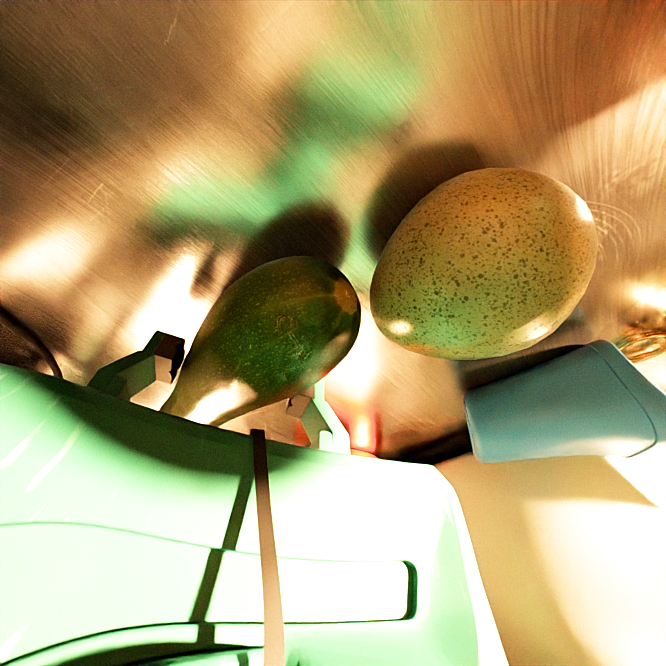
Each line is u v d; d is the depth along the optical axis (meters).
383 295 0.086
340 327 0.084
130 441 0.074
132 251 0.117
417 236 0.073
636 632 0.129
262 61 0.069
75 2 0.064
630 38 0.065
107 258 0.120
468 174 0.069
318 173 0.095
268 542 0.062
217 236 0.113
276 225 0.110
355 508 0.085
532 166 0.085
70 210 0.102
